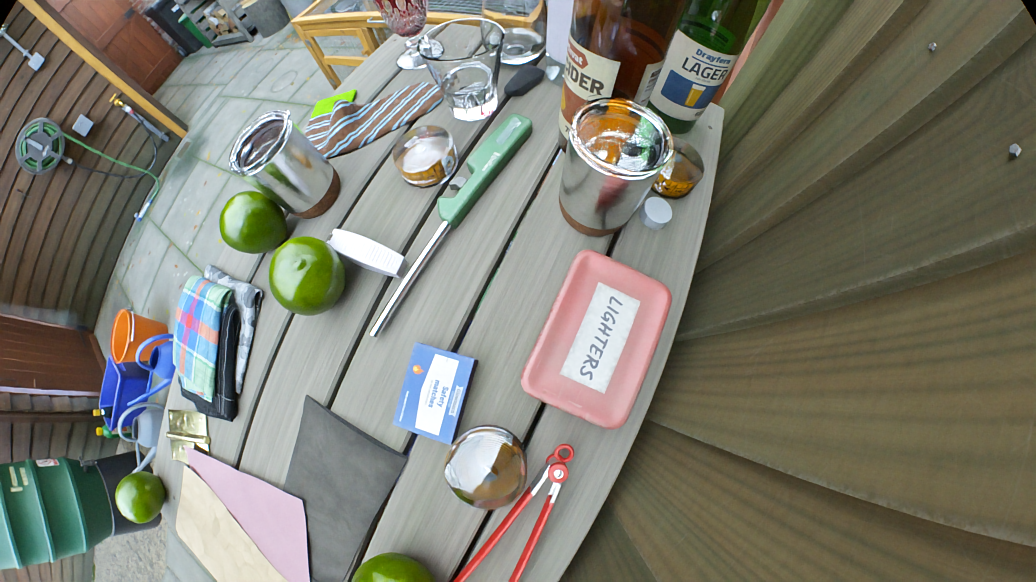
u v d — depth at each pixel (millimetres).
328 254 216
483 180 264
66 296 770
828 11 121
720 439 158
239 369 240
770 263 184
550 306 255
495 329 252
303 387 244
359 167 293
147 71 1434
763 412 136
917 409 51
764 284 181
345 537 209
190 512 208
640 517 197
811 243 143
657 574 137
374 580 157
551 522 217
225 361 229
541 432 234
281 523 208
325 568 198
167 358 821
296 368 248
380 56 340
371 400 241
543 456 229
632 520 203
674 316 250
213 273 260
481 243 268
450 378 225
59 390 525
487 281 271
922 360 56
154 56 1407
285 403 241
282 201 234
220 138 1288
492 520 220
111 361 790
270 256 274
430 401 221
